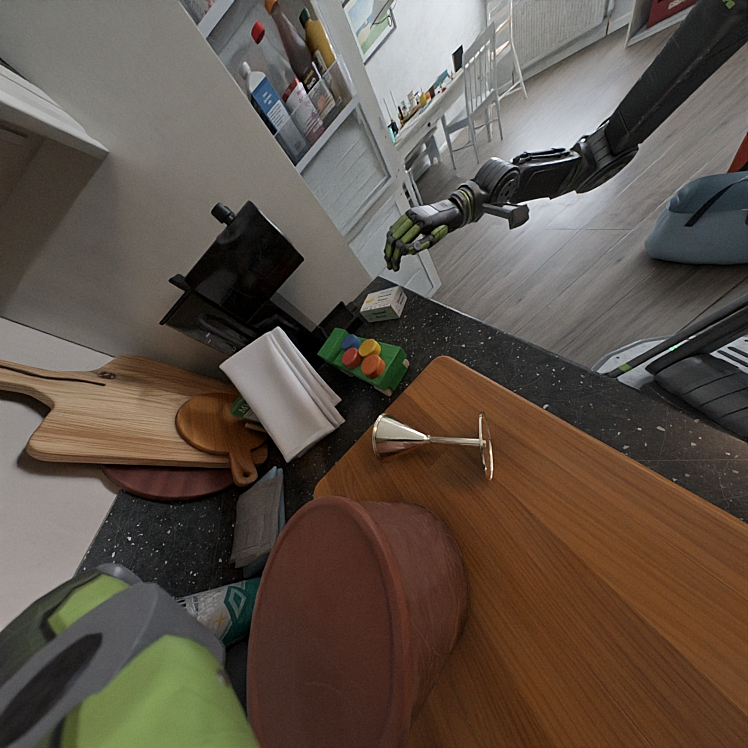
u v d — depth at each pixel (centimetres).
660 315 86.9
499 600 14.9
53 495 26.6
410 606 9.4
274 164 39.3
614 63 191.7
